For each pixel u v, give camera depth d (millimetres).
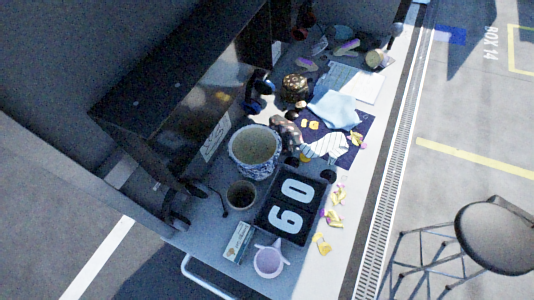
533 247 1095
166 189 812
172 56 538
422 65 2747
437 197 1964
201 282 925
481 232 1138
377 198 1987
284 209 939
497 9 3216
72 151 503
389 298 1629
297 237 883
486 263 1076
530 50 2781
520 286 1623
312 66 1329
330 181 1006
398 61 1365
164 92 481
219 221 953
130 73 516
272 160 864
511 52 2779
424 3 3333
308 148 1071
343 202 959
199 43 557
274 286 827
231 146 908
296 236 885
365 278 1694
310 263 858
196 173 991
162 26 600
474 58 2764
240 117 1195
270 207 946
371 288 1661
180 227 848
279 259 856
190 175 955
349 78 1309
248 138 1005
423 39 2982
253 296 1678
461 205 1920
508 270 1055
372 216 1914
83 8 435
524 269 1053
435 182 2030
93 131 530
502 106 2396
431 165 2112
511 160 2094
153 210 816
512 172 2036
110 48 502
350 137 1109
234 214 964
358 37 1437
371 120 1158
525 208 1881
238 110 1148
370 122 1153
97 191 561
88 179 530
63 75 442
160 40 609
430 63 2762
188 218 966
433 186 2013
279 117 1183
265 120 1200
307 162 1059
